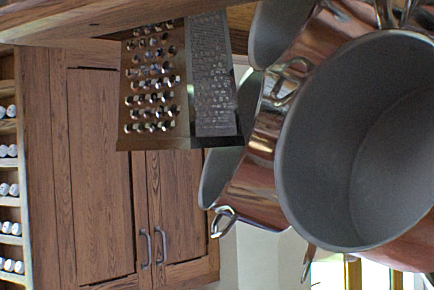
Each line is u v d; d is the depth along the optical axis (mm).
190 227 2576
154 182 2416
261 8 712
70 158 2124
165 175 2476
